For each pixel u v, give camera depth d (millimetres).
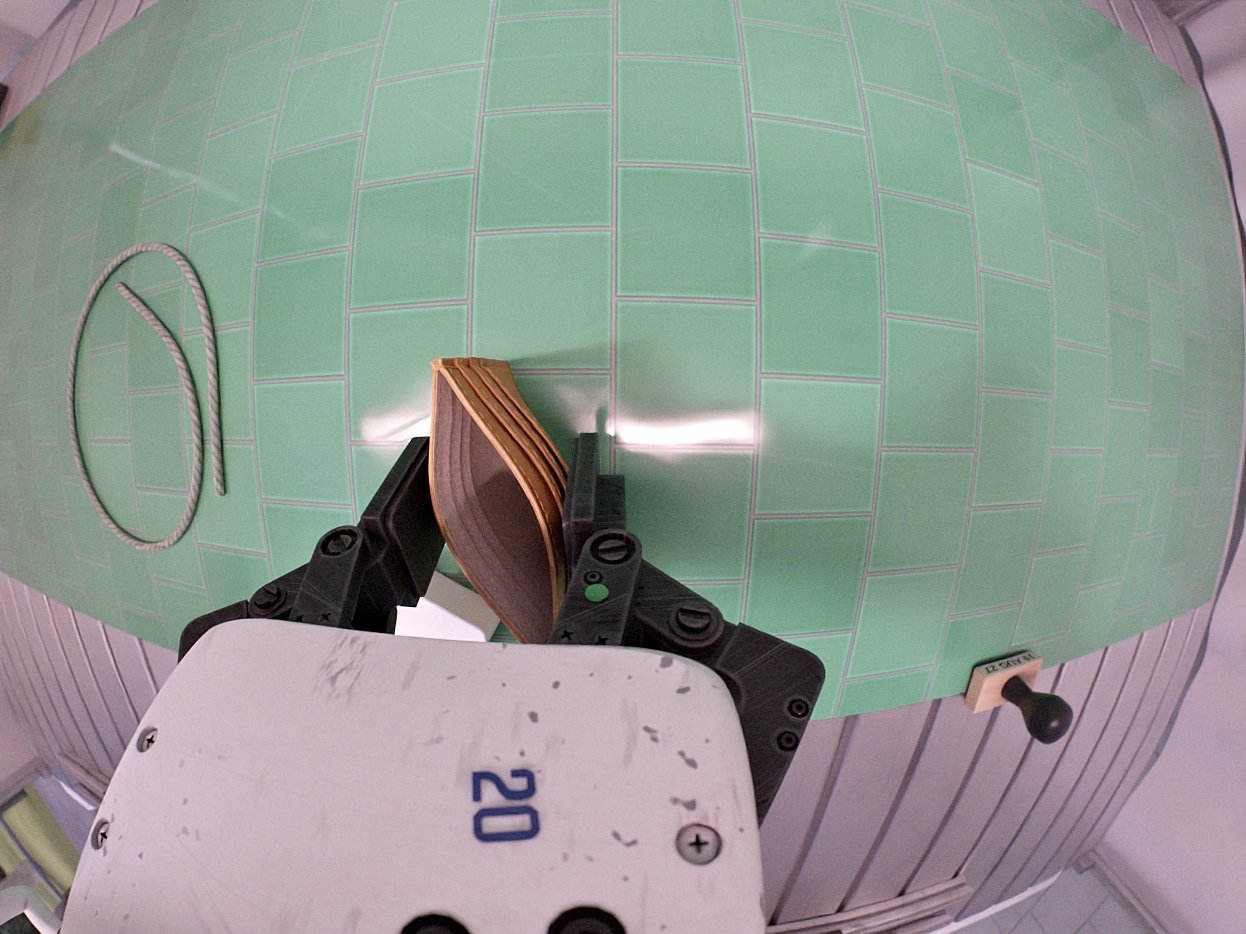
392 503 105
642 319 180
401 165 173
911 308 176
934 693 200
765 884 223
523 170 173
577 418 186
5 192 169
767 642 80
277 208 176
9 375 192
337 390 187
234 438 191
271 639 63
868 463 185
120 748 236
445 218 176
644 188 173
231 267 180
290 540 196
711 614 84
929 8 151
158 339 185
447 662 62
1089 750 210
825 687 199
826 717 202
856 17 156
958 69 156
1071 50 145
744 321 179
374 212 176
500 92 168
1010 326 174
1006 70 153
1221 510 181
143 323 184
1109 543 187
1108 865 201
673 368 182
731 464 187
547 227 176
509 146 172
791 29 159
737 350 181
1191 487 180
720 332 180
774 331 179
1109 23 134
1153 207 156
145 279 181
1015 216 167
